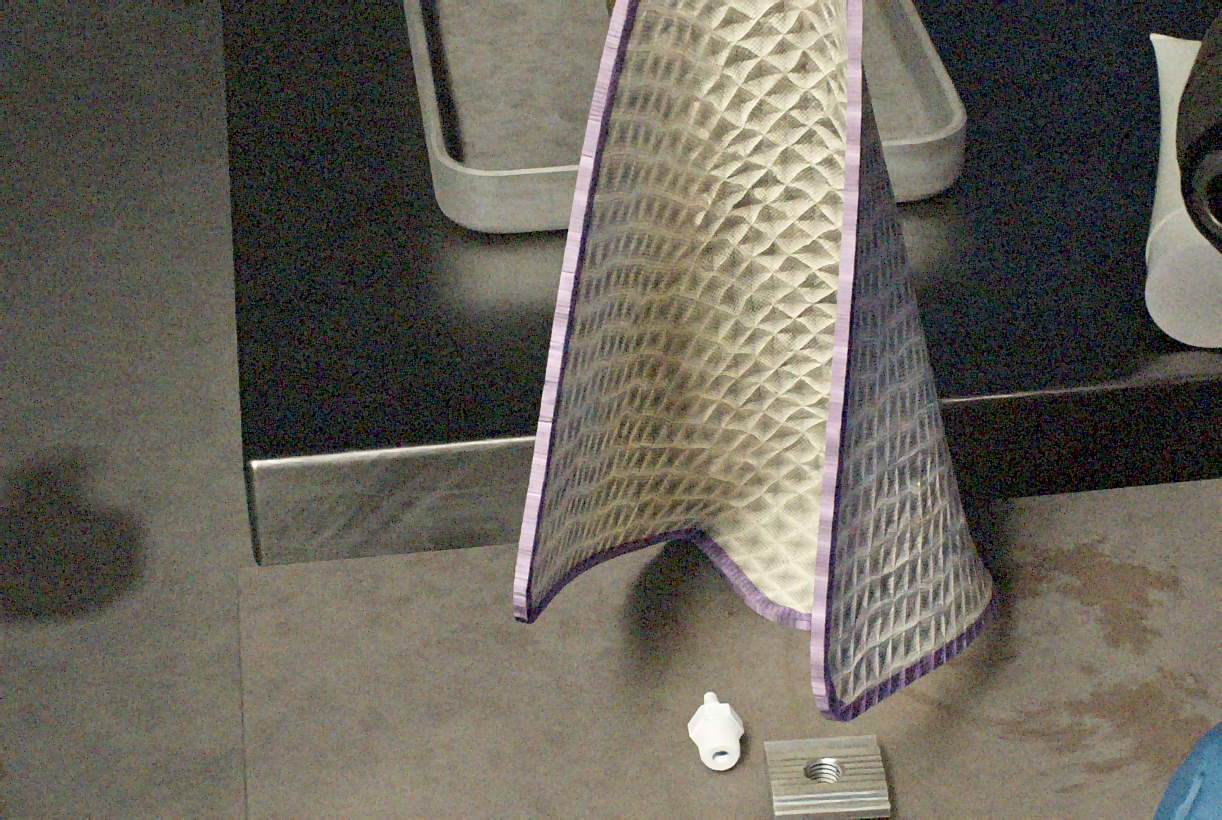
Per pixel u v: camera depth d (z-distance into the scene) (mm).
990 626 666
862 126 526
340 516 845
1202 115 435
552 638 665
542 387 860
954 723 638
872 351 552
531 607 571
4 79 2761
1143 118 990
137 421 2278
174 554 2134
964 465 864
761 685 650
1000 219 936
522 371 867
